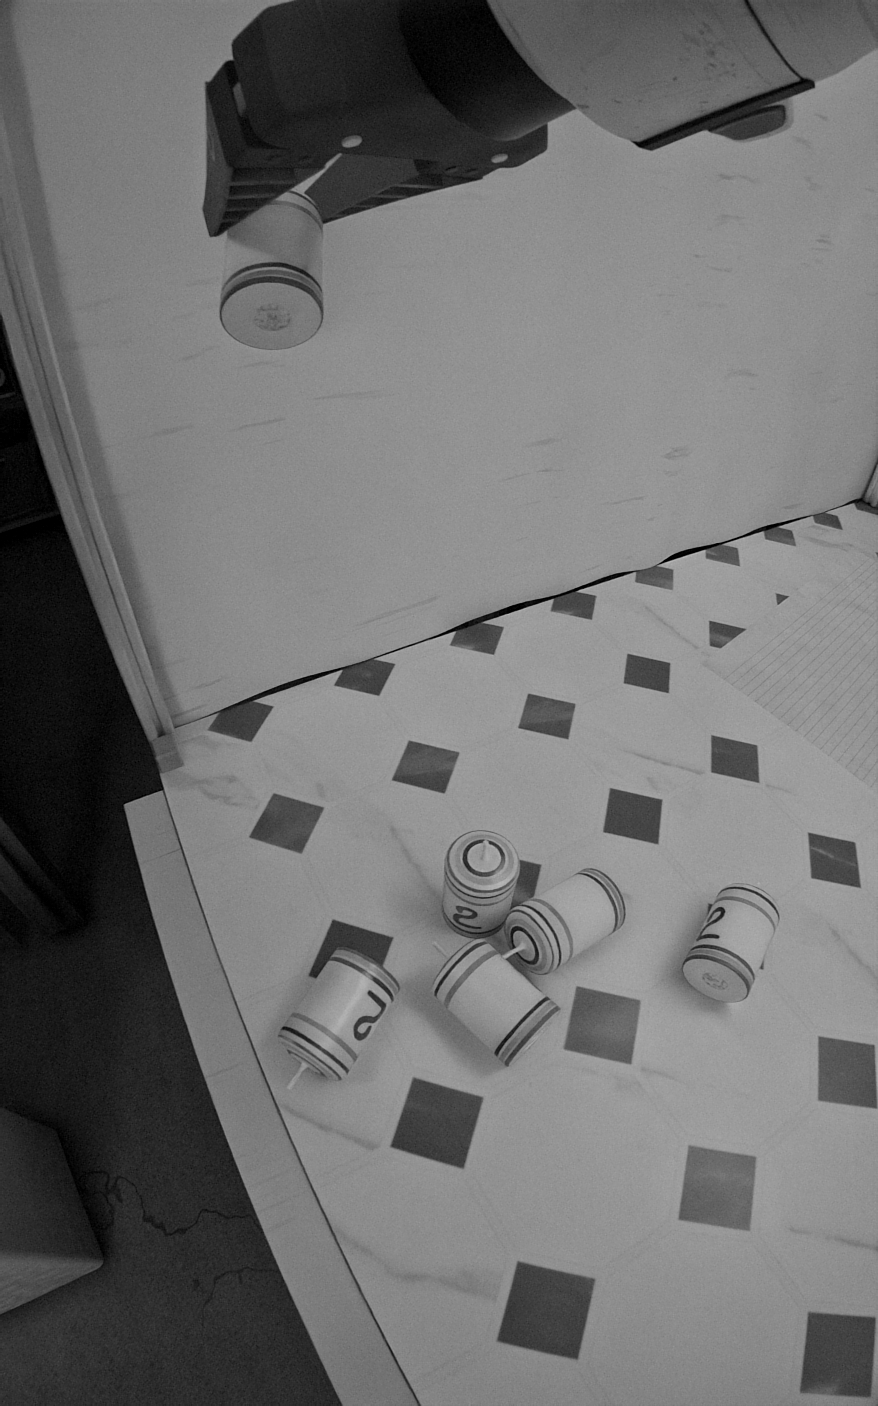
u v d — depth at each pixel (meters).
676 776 0.456
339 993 0.306
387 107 0.140
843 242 0.482
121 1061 1.042
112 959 1.181
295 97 0.133
